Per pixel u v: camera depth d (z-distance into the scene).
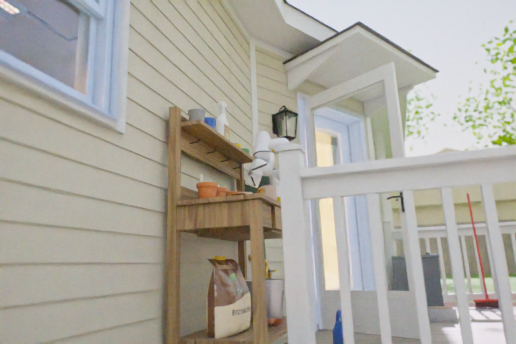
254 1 3.112
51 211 1.265
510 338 1.364
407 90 4.189
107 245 1.496
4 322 1.079
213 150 2.363
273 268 3.197
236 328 1.801
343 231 1.606
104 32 1.649
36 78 1.228
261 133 2.409
